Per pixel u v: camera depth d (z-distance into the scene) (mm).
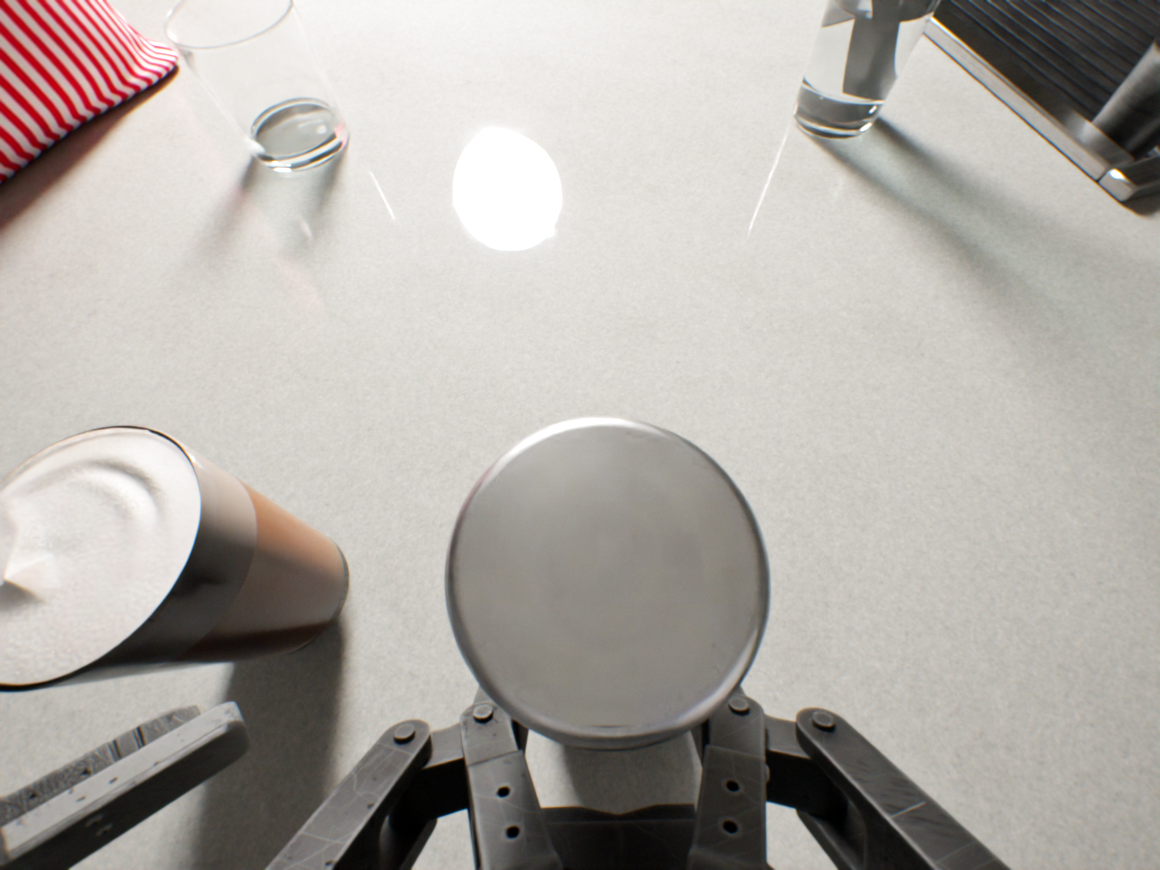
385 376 297
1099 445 256
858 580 234
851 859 103
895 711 211
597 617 78
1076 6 500
